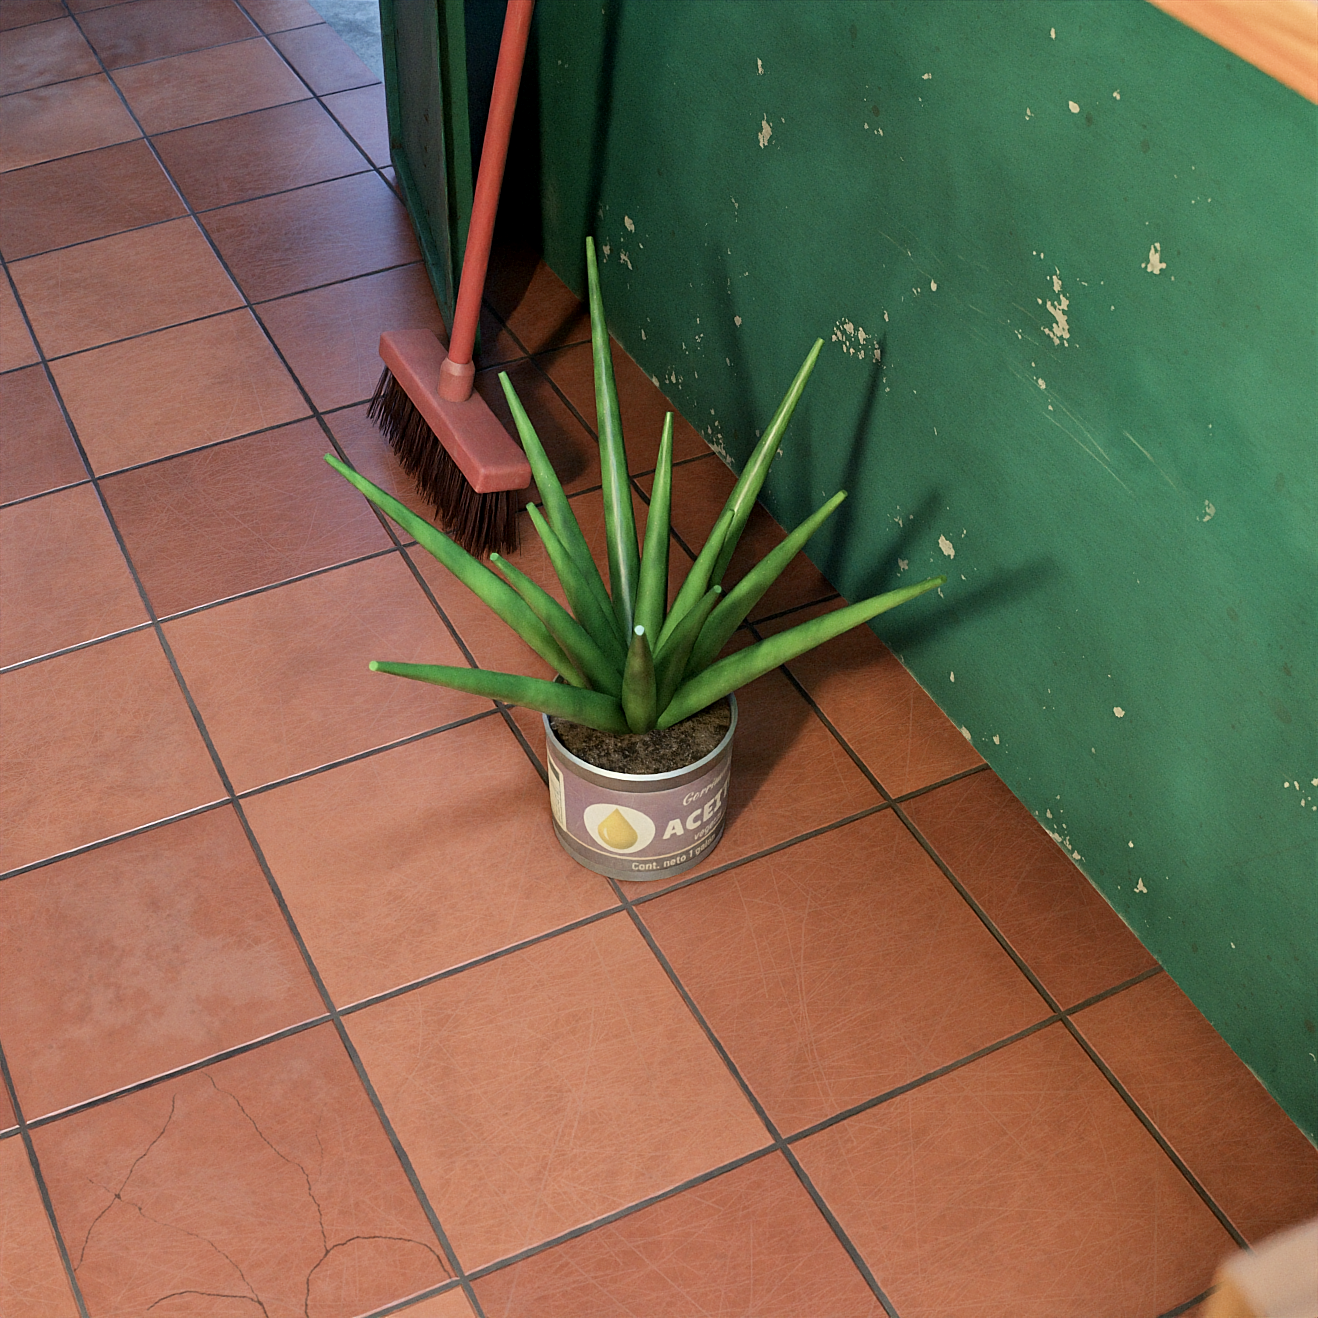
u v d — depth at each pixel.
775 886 1.478
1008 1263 1.228
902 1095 1.331
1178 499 1.223
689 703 1.375
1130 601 1.312
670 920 1.451
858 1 1.382
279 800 1.539
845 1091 1.334
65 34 2.698
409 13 1.969
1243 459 1.147
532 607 1.290
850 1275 1.222
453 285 1.938
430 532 1.300
